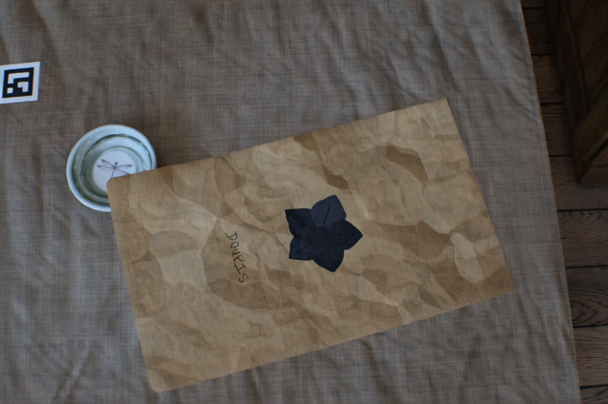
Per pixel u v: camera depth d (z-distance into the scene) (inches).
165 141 33.24
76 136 33.24
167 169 32.08
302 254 31.83
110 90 33.93
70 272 31.42
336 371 30.47
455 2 35.68
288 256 31.79
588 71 63.88
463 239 32.16
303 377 30.37
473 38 35.11
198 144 33.23
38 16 35.05
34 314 30.85
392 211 32.46
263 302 31.19
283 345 30.66
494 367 30.62
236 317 30.99
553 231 32.40
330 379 30.37
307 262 31.73
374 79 34.34
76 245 31.77
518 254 32.06
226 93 33.98
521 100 34.22
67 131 33.30
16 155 32.92
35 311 30.88
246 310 31.08
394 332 30.98
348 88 34.18
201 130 33.43
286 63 34.49
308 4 35.44
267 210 32.36
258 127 33.52
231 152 33.15
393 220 32.34
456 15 35.46
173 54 34.52
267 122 33.60
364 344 30.82
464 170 33.08
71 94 33.84
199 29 34.93
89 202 31.41
